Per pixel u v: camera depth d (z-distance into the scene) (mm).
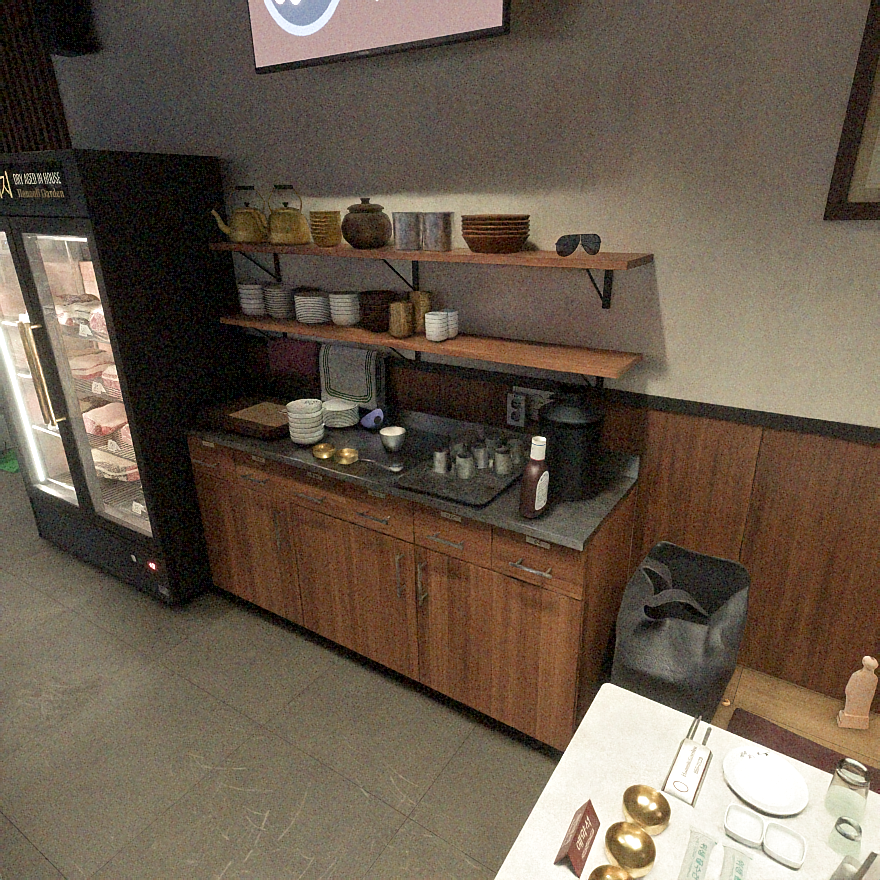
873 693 1819
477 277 2192
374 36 1866
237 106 2550
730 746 1384
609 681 2302
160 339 2551
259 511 2556
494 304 2188
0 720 2343
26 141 3406
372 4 1838
